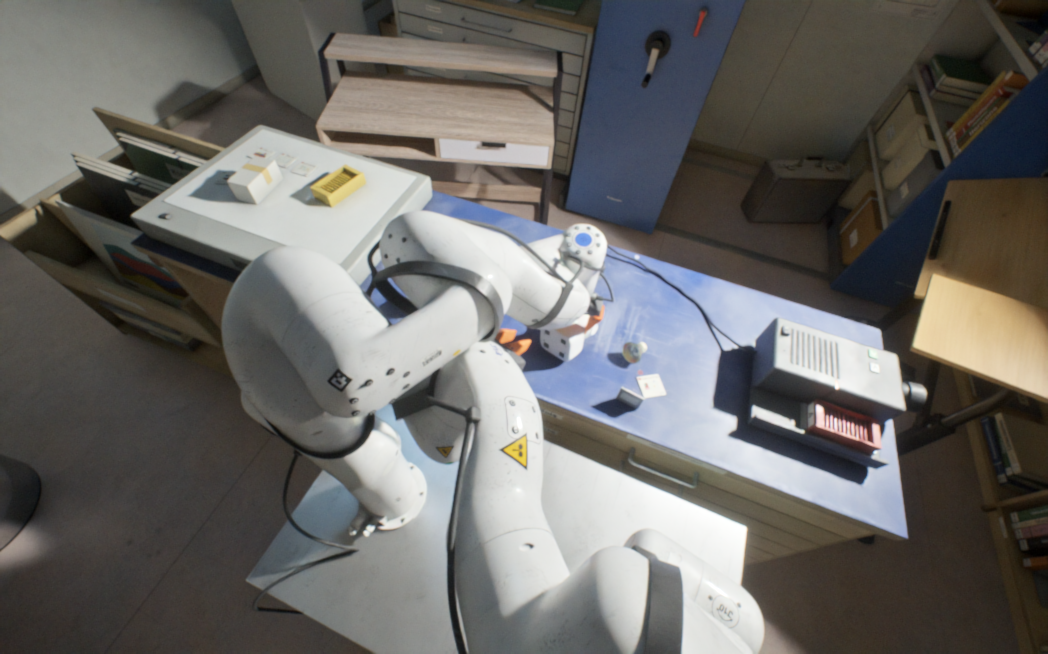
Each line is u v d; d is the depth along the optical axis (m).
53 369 1.812
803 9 2.307
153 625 1.350
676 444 0.866
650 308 1.063
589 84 1.974
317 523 0.795
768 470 0.848
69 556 1.439
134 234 1.391
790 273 2.429
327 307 0.346
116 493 1.557
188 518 1.527
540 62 1.834
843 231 2.442
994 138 1.598
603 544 0.807
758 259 2.474
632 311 1.054
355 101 1.843
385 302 1.020
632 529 0.825
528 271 0.531
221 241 0.999
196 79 2.858
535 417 0.400
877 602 1.520
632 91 1.930
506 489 0.350
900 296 2.214
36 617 1.342
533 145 1.774
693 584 0.504
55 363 1.828
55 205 1.483
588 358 0.968
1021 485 1.684
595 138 2.161
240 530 1.516
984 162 1.663
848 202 2.582
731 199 2.780
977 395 1.927
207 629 1.353
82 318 1.961
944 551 1.632
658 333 1.021
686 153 3.047
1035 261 1.175
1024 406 1.910
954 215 1.419
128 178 1.430
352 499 0.823
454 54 1.824
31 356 1.839
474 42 2.266
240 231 1.021
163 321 1.519
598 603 0.242
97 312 1.788
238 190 1.049
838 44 2.364
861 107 2.541
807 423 0.867
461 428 0.443
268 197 1.092
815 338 0.904
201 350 1.845
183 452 1.655
